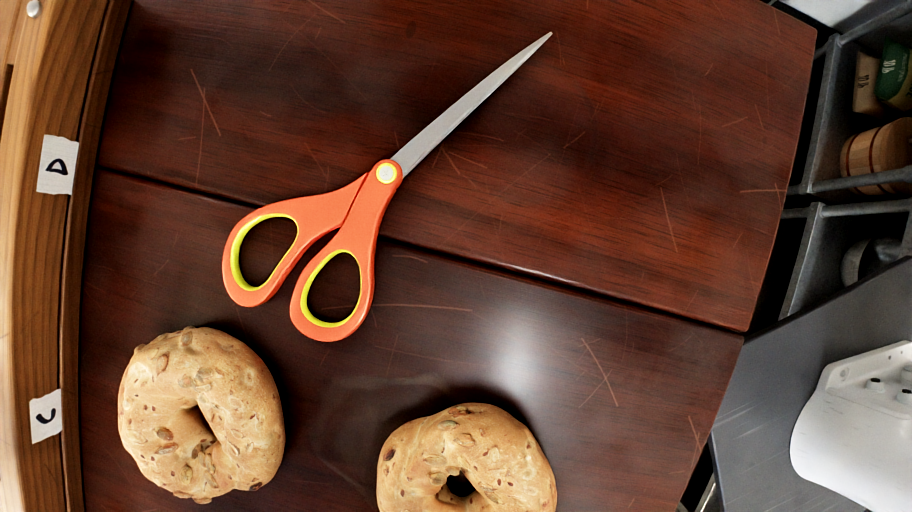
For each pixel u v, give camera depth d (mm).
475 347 155
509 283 152
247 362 137
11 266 113
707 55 141
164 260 149
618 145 145
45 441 137
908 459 215
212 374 125
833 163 1025
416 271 151
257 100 141
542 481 132
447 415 142
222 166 144
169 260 149
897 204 741
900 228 1026
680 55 141
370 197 139
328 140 144
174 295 151
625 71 142
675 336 155
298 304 144
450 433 134
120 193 145
